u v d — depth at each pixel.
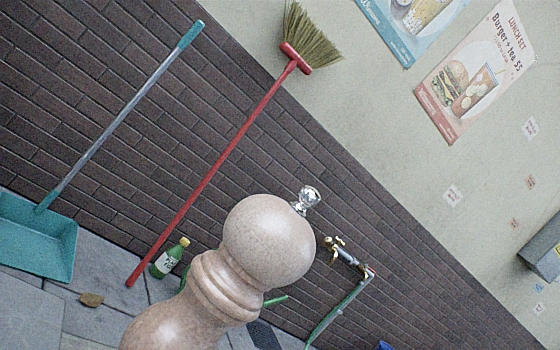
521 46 2.144
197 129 1.709
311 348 2.471
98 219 1.716
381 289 2.538
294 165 1.949
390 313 2.667
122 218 1.751
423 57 1.960
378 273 2.469
